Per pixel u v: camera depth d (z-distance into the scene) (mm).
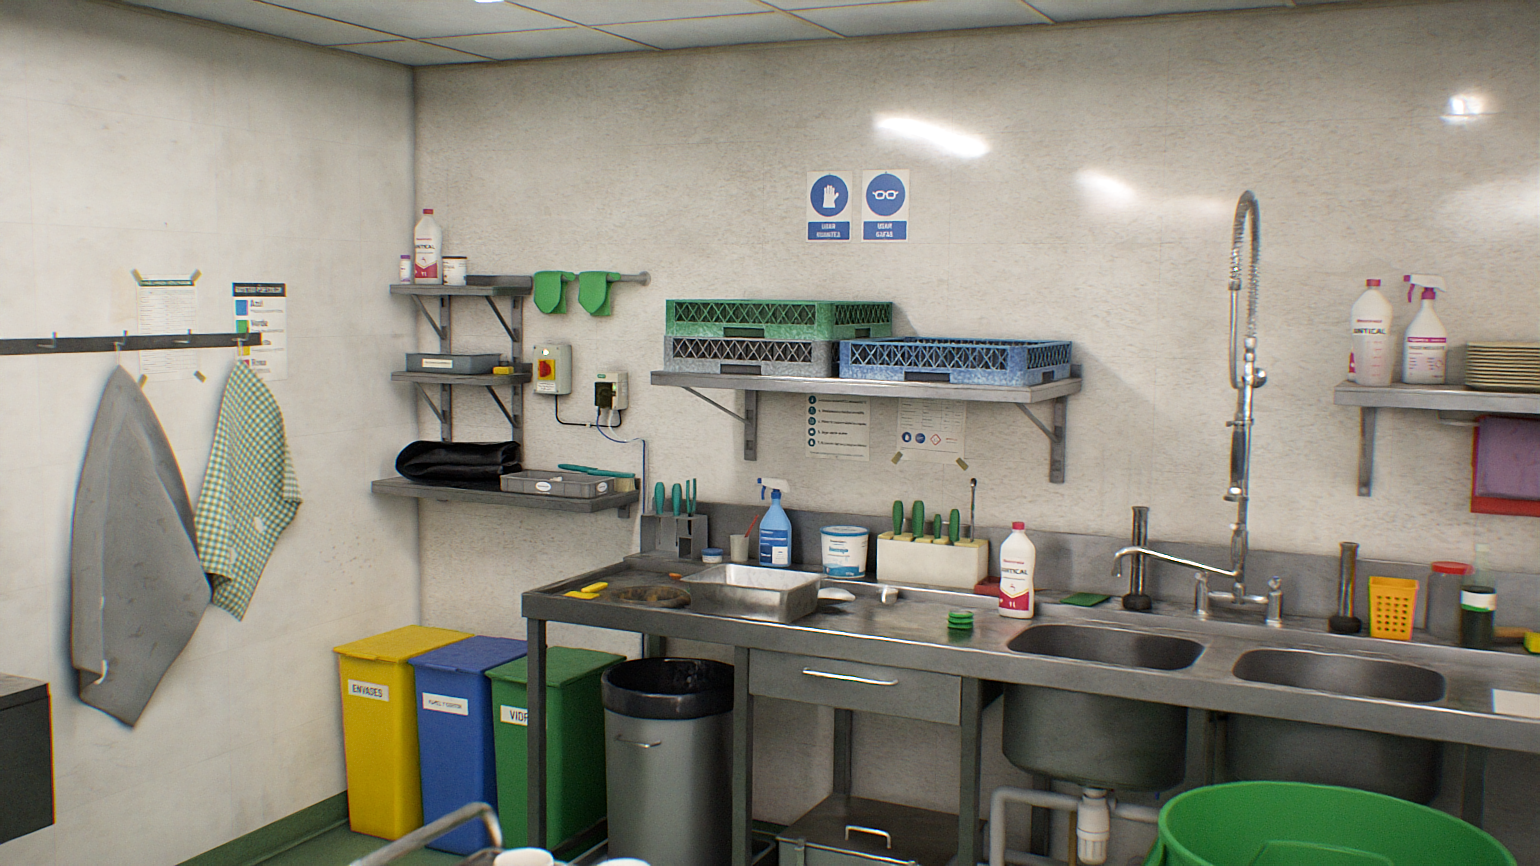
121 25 3874
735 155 4427
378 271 4828
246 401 4314
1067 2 3680
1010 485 4136
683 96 4488
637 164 4580
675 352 3989
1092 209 3967
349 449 4751
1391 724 3052
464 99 4848
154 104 3982
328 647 4715
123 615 3974
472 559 5000
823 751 4470
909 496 4274
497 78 4783
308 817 4674
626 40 4309
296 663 4589
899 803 4373
